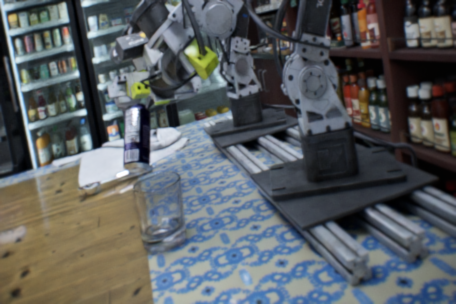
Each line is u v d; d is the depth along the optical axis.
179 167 1.042
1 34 3.219
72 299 0.584
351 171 0.632
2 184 1.305
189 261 0.611
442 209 0.527
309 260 0.543
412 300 0.434
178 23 0.675
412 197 0.582
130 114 0.857
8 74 3.185
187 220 0.743
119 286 0.587
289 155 0.838
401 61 1.632
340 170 0.636
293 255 0.563
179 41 0.663
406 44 1.633
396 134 1.657
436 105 1.466
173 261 0.622
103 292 0.582
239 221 0.693
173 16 0.650
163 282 0.576
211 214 0.743
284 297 0.486
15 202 1.083
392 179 0.601
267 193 0.680
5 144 3.741
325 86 0.627
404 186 0.588
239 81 1.063
